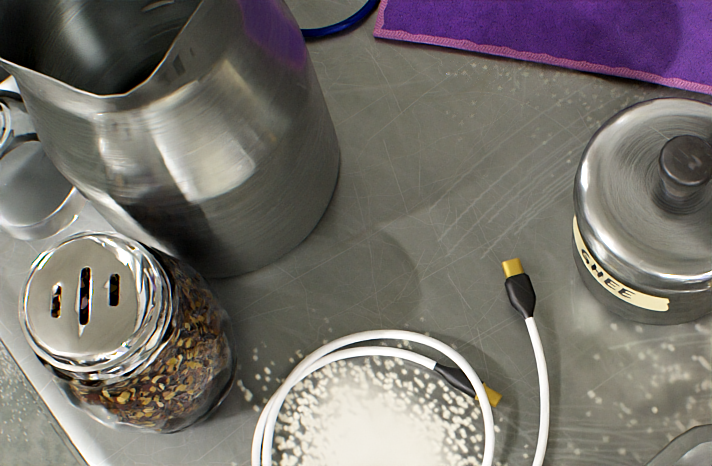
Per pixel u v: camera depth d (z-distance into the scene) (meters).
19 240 0.525
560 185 0.533
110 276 0.439
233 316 0.516
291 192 0.474
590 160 0.456
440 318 0.516
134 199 0.423
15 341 0.512
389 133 0.540
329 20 0.556
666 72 0.544
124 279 0.409
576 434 0.503
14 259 0.523
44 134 0.407
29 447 1.368
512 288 0.507
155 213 0.434
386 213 0.529
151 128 0.385
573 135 0.540
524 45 0.548
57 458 1.365
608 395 0.508
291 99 0.431
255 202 0.455
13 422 1.376
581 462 0.500
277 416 0.504
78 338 0.404
